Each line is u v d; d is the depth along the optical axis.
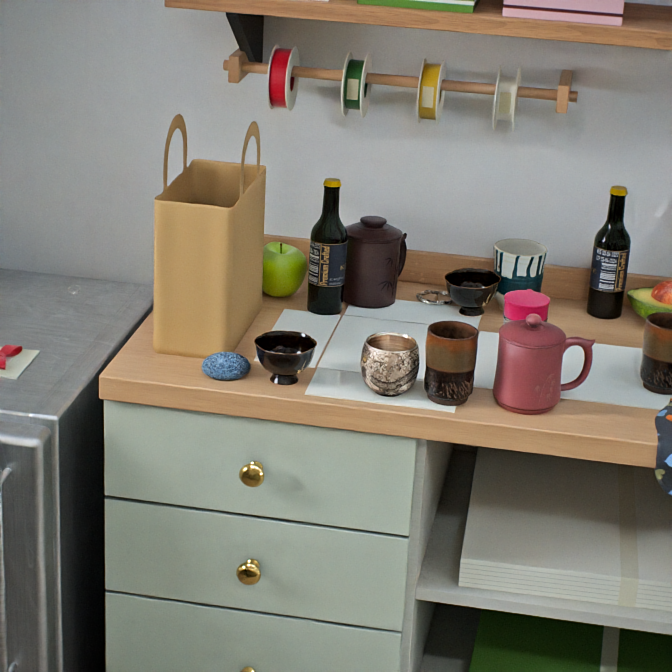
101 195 2.582
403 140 2.456
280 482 2.154
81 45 2.496
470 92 2.317
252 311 2.319
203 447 2.156
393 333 2.129
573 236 2.462
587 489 2.409
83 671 2.382
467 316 2.391
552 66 2.373
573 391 2.154
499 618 2.470
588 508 2.354
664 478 2.033
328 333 2.302
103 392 2.141
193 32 2.455
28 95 2.542
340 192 2.506
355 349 2.252
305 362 2.111
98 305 2.502
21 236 2.635
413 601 2.205
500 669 2.342
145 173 2.554
